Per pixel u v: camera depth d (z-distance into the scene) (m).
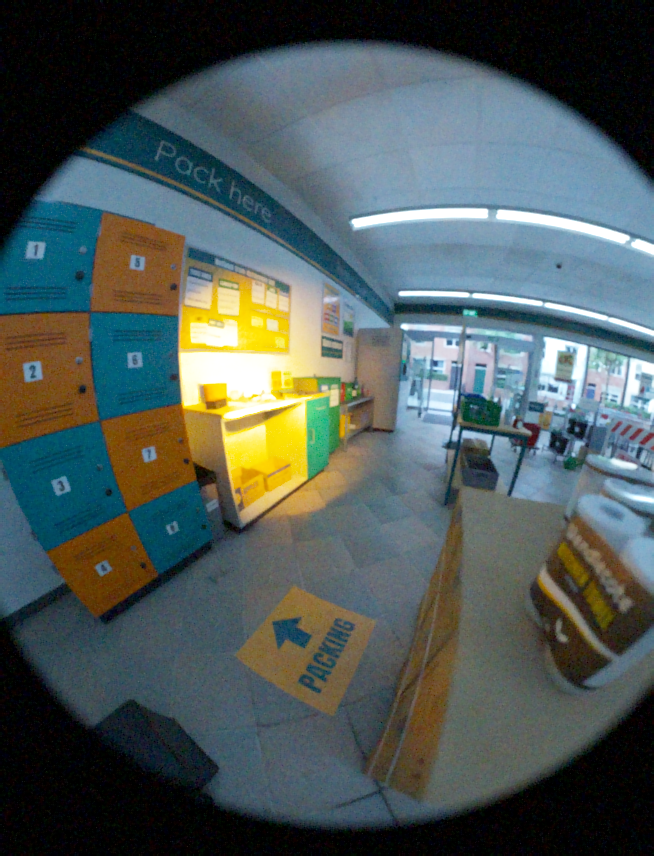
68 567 0.415
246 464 1.952
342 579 1.125
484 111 0.476
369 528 1.573
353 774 0.254
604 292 2.140
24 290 0.206
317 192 1.633
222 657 0.612
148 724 0.185
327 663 0.665
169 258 0.651
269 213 1.468
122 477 0.672
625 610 0.097
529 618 0.252
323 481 2.239
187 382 1.310
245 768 0.228
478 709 0.141
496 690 0.158
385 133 0.857
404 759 0.141
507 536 0.469
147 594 0.778
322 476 2.343
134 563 0.698
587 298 2.608
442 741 0.112
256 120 0.666
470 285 3.795
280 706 0.470
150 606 0.726
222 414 1.104
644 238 0.652
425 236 2.385
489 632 0.248
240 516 1.438
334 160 1.182
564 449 2.690
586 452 2.480
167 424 0.856
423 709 0.209
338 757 0.310
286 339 2.166
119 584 0.611
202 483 1.155
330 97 0.545
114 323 0.543
